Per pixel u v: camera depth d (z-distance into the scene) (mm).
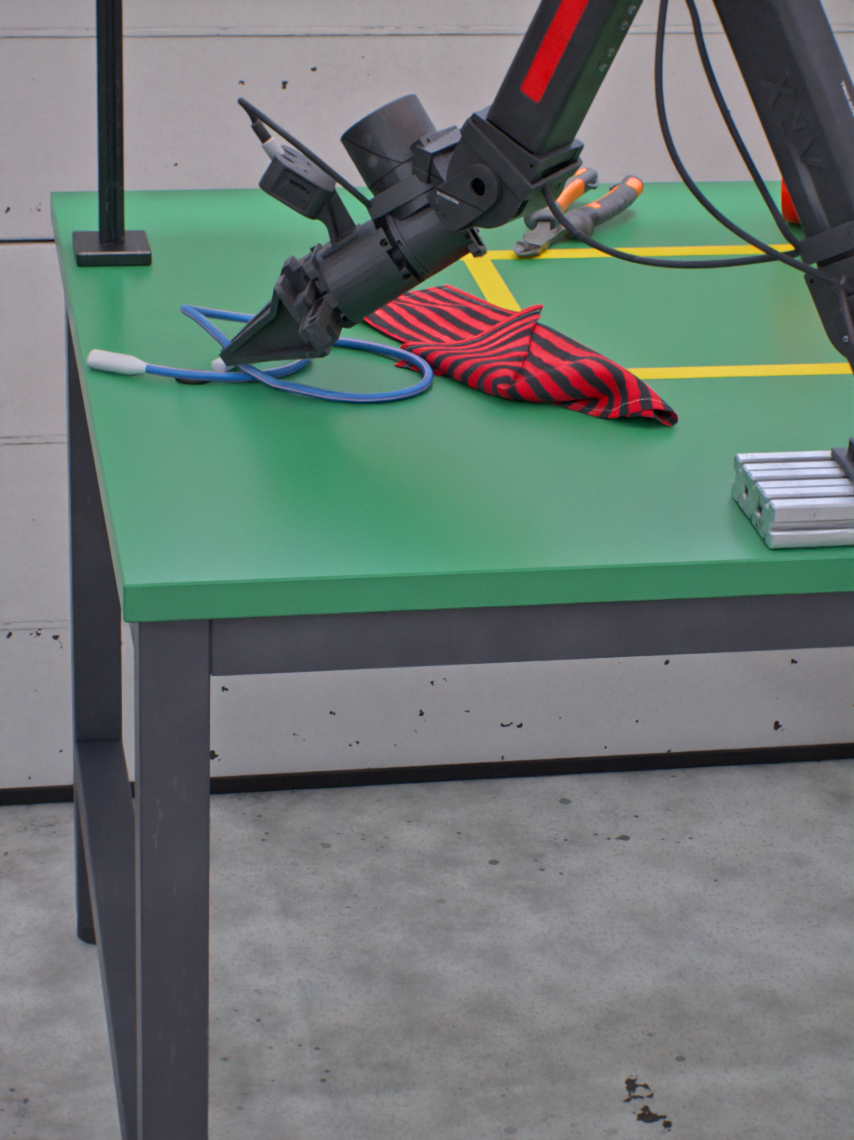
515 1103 2435
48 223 2639
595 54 1791
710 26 2675
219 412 1921
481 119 1838
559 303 2164
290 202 1905
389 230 1920
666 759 3006
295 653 1704
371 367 2015
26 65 2573
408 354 2020
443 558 1707
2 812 2873
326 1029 2530
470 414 1935
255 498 1783
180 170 2641
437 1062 2488
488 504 1788
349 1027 2534
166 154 2632
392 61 2634
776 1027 2560
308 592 1678
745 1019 2570
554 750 2980
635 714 2980
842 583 1741
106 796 2460
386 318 2094
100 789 2471
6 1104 2406
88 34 2570
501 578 1697
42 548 2776
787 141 1718
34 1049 2484
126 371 1975
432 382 1991
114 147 2188
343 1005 2567
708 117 2714
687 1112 2432
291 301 1913
